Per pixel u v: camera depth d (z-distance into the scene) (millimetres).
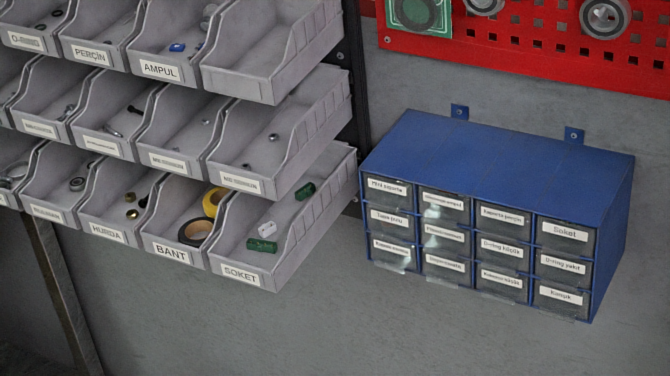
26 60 1532
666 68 1073
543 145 1216
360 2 1249
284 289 1684
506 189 1154
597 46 1099
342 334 1678
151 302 1922
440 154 1222
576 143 1211
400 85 1296
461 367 1574
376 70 1301
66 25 1291
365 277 1560
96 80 1350
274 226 1351
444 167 1200
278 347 1797
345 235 1525
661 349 1343
